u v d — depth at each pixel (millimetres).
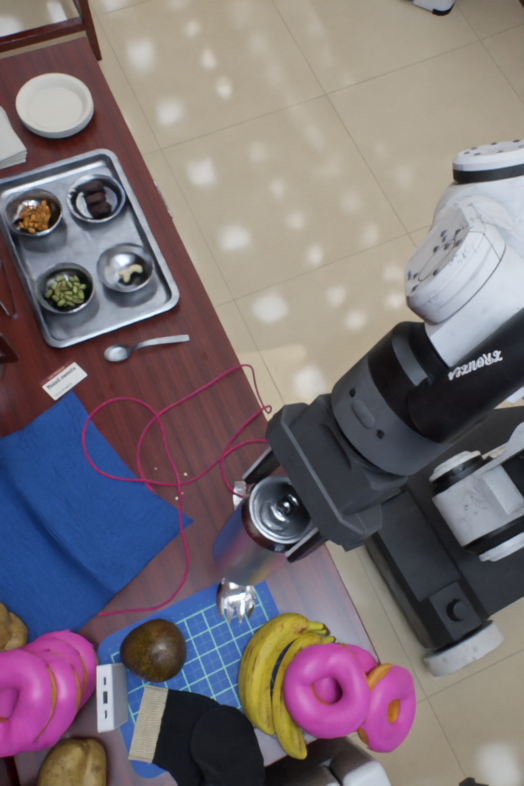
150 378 1037
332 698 827
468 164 600
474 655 1578
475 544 1253
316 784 807
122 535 950
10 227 1115
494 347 371
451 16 2549
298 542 542
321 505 503
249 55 2453
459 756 1685
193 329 1069
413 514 1694
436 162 2319
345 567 1830
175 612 916
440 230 455
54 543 926
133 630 856
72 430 1002
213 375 1042
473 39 2514
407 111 2391
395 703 861
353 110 2384
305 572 943
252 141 2322
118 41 2449
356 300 2122
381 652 1759
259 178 2270
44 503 934
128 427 1008
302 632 875
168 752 856
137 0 2519
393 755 1680
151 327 1067
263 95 2393
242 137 2326
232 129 2336
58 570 930
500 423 1812
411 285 428
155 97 2371
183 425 1012
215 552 668
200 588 930
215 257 2157
